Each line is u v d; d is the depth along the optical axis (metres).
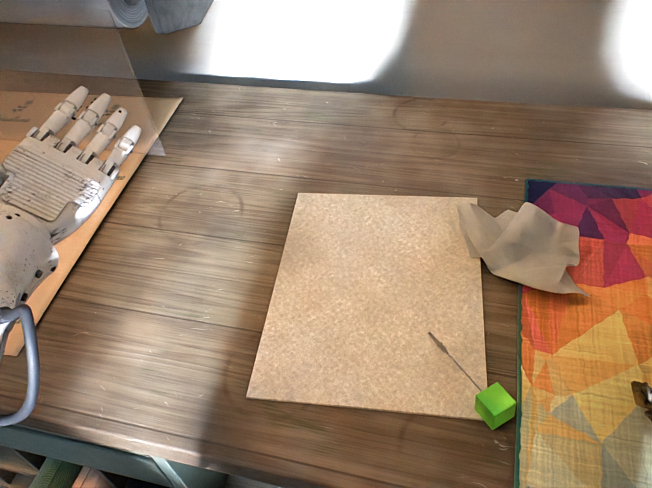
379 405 0.542
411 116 0.856
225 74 1.007
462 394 0.541
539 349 0.568
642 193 0.700
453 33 0.845
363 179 0.770
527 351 0.568
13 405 0.586
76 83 1.020
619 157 0.749
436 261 0.655
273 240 0.709
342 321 0.611
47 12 0.637
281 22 0.904
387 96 0.898
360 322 0.608
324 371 0.572
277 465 0.516
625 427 0.508
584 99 0.869
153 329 0.633
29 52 1.089
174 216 0.757
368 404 0.544
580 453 0.497
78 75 1.039
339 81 0.957
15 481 1.050
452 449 0.511
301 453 0.521
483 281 0.634
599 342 0.568
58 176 0.469
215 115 0.909
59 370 0.609
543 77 0.860
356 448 0.520
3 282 0.372
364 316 0.613
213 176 0.806
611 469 0.486
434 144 0.806
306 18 0.888
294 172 0.794
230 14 0.918
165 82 0.994
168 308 0.652
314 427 0.537
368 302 0.625
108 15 0.619
